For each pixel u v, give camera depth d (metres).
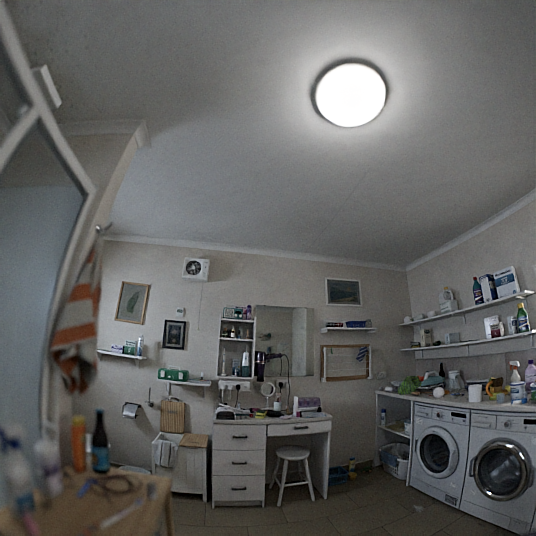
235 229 2.119
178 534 0.884
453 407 1.296
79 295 0.711
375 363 2.358
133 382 1.817
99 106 0.861
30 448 0.454
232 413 1.650
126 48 0.620
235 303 2.281
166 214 1.874
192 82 0.832
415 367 2.437
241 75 0.817
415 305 2.627
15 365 0.550
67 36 0.469
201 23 0.584
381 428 2.094
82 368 0.714
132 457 1.560
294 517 1.199
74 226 0.759
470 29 0.440
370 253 2.509
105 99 0.833
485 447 0.895
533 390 0.798
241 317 2.066
